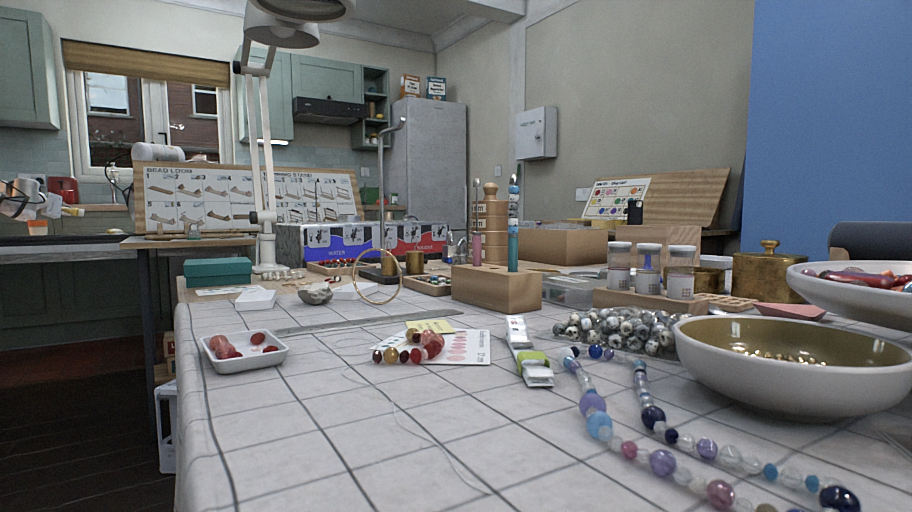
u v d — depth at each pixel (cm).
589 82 315.3
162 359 277.3
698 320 31.4
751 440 22.6
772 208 92.1
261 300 52.8
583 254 95.9
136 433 184.7
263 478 19.5
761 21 91.9
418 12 415.9
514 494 18.3
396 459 21.0
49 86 314.9
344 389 29.2
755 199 94.7
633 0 282.7
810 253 87.2
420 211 422.3
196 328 44.7
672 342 34.0
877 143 78.2
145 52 365.0
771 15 90.4
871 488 18.6
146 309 171.7
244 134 373.4
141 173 192.6
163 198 192.6
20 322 293.8
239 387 29.6
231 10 387.5
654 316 37.5
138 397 220.6
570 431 23.5
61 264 301.6
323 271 82.4
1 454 169.1
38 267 296.5
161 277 330.3
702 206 238.0
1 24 297.0
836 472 19.8
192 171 202.5
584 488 18.7
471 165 442.7
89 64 348.8
